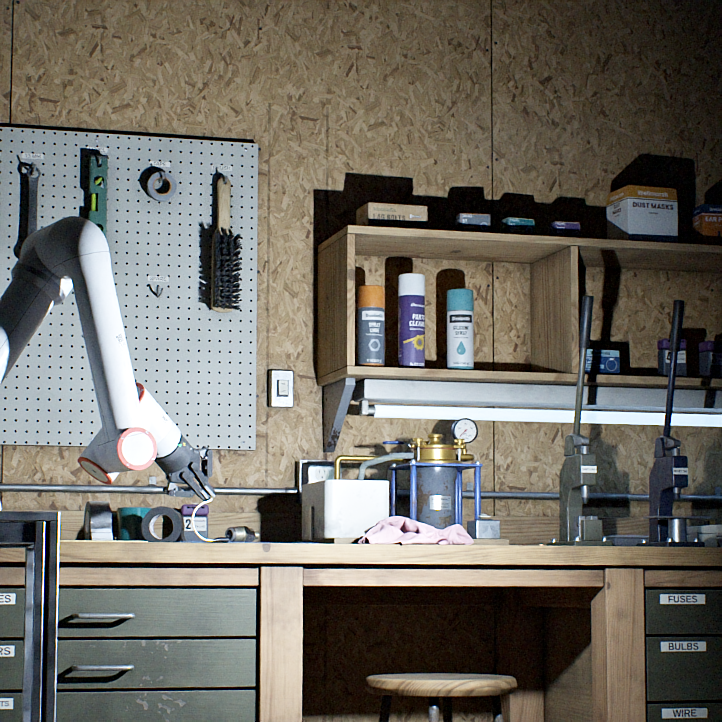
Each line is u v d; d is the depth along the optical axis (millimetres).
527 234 4670
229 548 3818
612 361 4687
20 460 4479
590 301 4225
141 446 3545
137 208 4593
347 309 4445
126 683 3759
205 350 4599
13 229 4506
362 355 4503
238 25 4745
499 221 4875
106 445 3573
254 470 4629
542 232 4904
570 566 4040
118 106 4639
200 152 4651
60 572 3749
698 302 5002
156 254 4593
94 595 3761
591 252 4715
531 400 4610
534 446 4833
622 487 4885
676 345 4296
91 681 3741
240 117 4720
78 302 3557
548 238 4598
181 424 4563
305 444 4671
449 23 4900
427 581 3951
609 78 5005
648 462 4913
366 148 4800
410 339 4559
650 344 4951
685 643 4091
